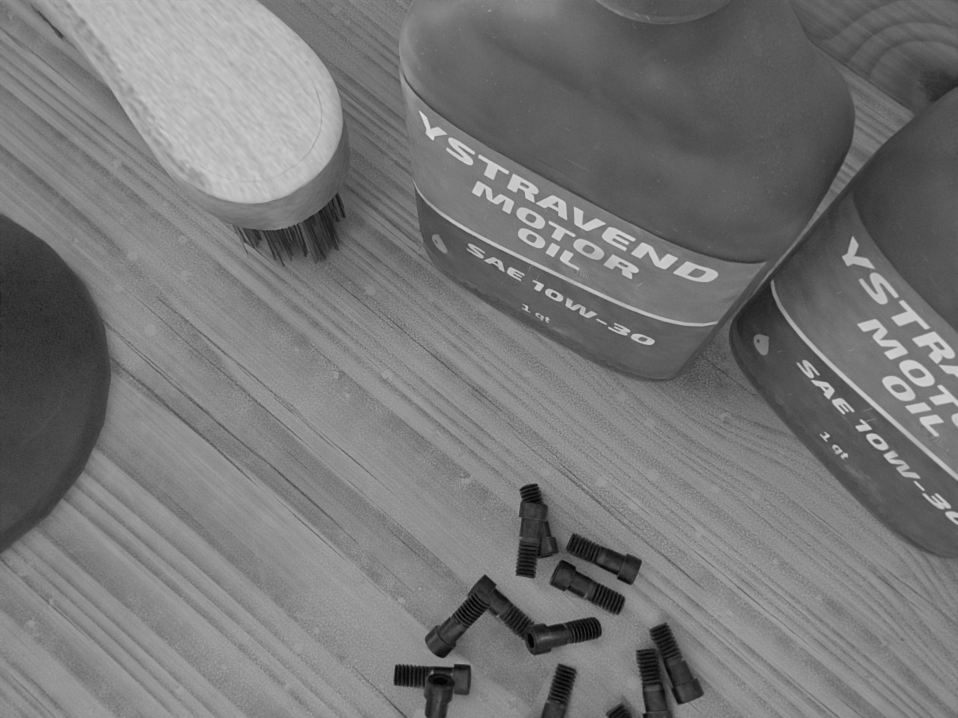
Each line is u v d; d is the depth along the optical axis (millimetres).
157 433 397
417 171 332
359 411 400
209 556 386
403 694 374
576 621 373
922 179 248
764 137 238
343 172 356
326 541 387
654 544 387
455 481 393
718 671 376
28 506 378
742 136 235
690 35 219
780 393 376
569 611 381
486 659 377
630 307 324
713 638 378
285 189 334
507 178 286
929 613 381
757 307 358
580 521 389
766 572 384
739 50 228
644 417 399
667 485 392
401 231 418
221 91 342
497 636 379
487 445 396
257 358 405
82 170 425
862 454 353
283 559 386
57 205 421
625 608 381
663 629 372
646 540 387
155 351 406
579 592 375
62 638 379
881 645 378
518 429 398
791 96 240
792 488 392
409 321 409
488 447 396
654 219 262
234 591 383
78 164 425
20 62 436
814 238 301
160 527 389
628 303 322
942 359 275
